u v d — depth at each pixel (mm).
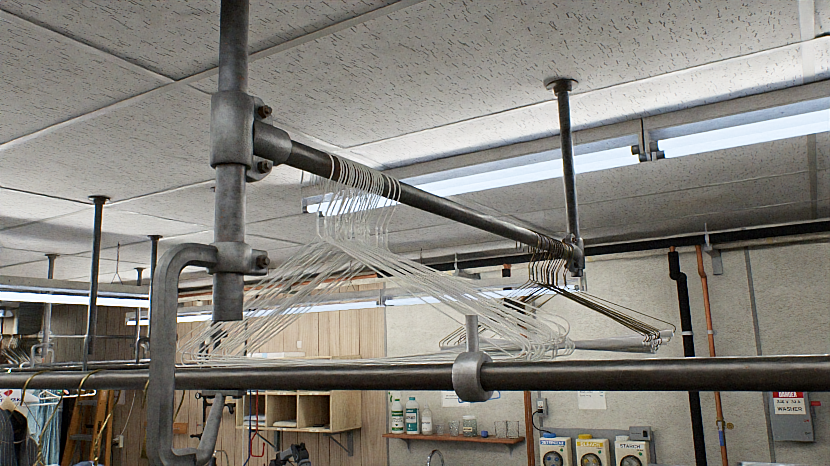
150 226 3013
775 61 1451
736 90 1609
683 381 367
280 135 638
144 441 5689
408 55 1366
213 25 1222
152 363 506
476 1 1164
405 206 2761
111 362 3263
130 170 2124
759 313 3413
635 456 3528
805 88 1577
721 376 357
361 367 487
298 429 4462
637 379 380
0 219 2770
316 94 1555
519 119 1767
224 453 5257
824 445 3183
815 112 1559
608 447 3673
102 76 1424
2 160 1984
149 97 1539
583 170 1930
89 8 1151
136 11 1165
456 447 4202
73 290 3094
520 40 1315
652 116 1760
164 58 1351
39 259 3863
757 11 1230
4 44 1268
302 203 2375
